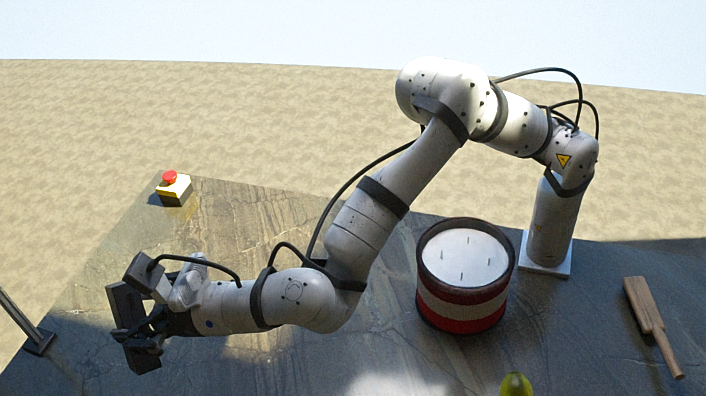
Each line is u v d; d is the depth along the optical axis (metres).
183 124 3.118
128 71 3.674
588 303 1.115
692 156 2.477
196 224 1.417
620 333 1.055
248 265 1.298
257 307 0.673
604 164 2.504
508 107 0.806
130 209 1.488
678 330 1.040
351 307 0.692
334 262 0.706
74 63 3.885
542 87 3.003
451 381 1.031
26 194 2.828
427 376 1.044
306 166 2.725
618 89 2.922
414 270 1.234
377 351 1.097
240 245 1.347
